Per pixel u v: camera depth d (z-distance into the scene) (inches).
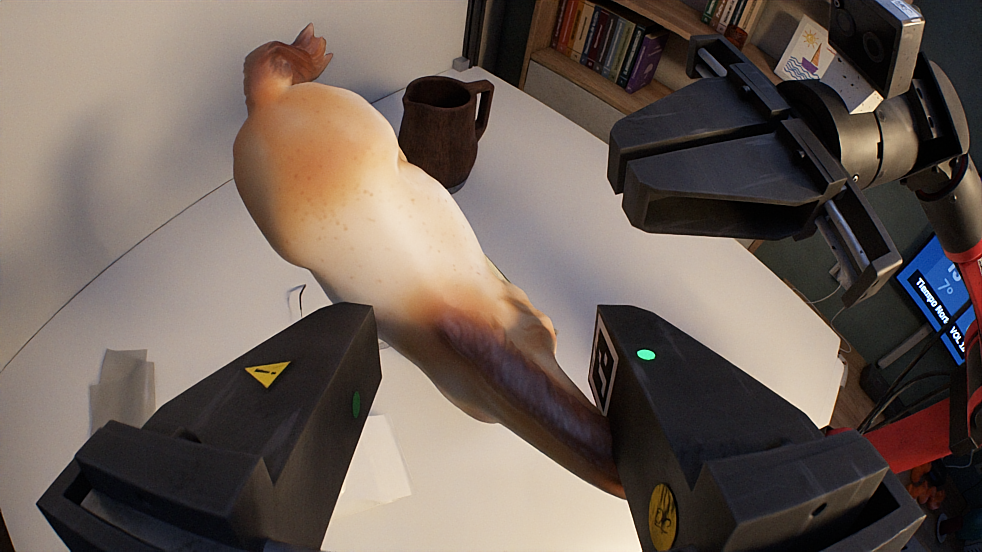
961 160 4.86
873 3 3.29
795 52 30.82
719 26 36.55
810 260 47.38
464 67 38.49
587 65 49.23
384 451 18.59
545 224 28.82
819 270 46.81
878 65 3.95
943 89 4.48
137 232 23.78
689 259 28.65
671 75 48.82
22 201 14.37
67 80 13.55
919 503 29.47
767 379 23.73
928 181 5.78
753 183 5.21
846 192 4.97
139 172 21.47
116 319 20.95
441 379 4.80
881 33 3.48
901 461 9.39
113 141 18.57
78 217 18.87
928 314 30.96
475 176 30.65
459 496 18.78
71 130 15.52
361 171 4.33
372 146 4.37
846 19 4.13
